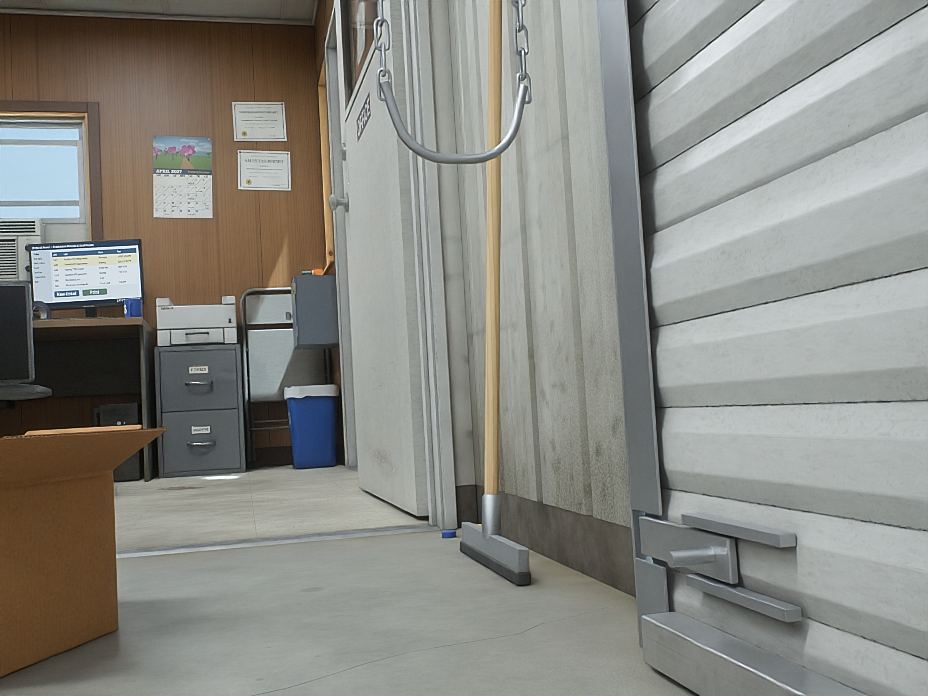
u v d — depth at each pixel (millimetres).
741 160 768
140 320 4170
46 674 985
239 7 4945
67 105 4821
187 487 3670
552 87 1420
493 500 1476
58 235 4823
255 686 897
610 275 1230
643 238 962
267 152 5051
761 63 733
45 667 1014
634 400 947
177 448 4394
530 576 1315
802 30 679
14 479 1005
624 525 1219
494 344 1498
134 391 4757
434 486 2023
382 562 1588
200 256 4932
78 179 4856
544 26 1452
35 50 4815
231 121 5020
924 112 566
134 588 1472
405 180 2189
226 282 4953
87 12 4876
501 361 1759
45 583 1053
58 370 4681
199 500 3037
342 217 4465
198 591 1415
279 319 4963
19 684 952
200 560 1728
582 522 1374
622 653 940
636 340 936
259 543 1895
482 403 1910
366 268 2721
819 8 659
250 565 1636
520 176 1612
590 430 1324
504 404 1751
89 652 1070
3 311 3907
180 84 4972
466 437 1996
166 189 4913
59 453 1015
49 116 4835
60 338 4611
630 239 940
